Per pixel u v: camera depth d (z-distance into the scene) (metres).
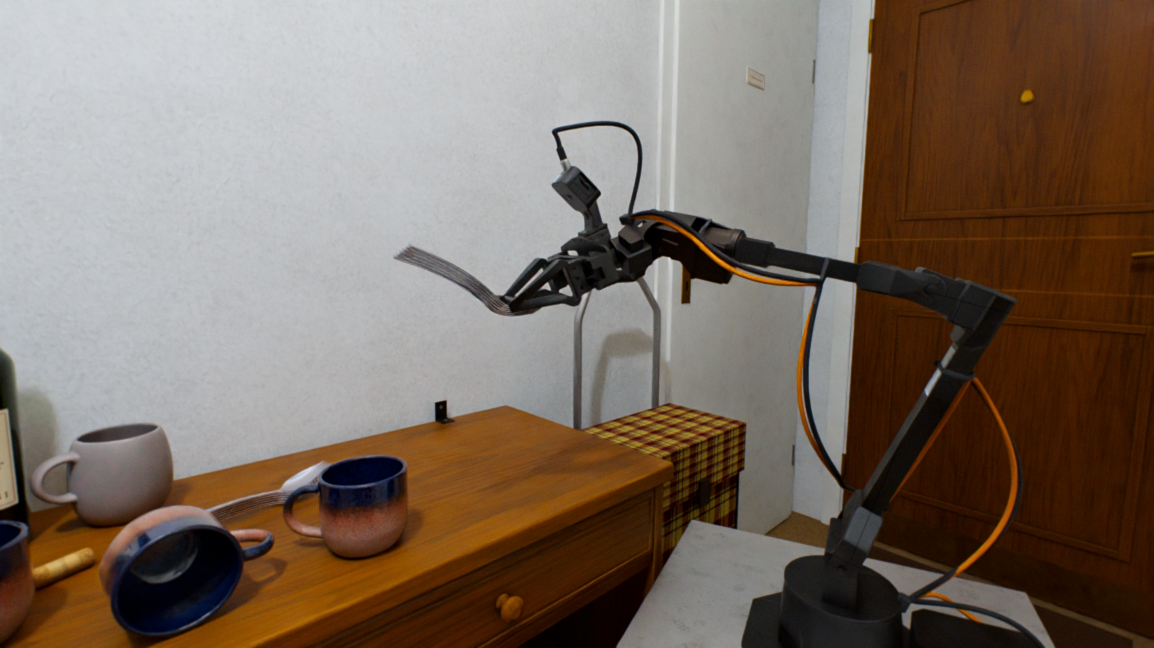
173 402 0.746
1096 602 1.550
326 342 0.880
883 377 1.914
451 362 1.045
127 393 0.711
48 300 0.652
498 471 0.779
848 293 1.977
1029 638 0.533
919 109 1.778
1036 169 1.578
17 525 0.452
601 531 0.727
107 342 0.692
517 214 1.124
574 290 0.599
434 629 0.557
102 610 0.470
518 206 1.124
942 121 1.734
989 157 1.654
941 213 1.749
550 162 1.174
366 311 0.922
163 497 0.643
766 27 1.701
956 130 1.709
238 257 0.785
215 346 0.774
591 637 0.940
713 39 1.510
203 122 0.742
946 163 1.735
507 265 1.118
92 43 0.659
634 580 0.856
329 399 0.891
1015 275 1.630
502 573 0.614
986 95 1.649
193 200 0.742
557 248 1.209
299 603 0.482
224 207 0.768
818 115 2.025
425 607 0.550
